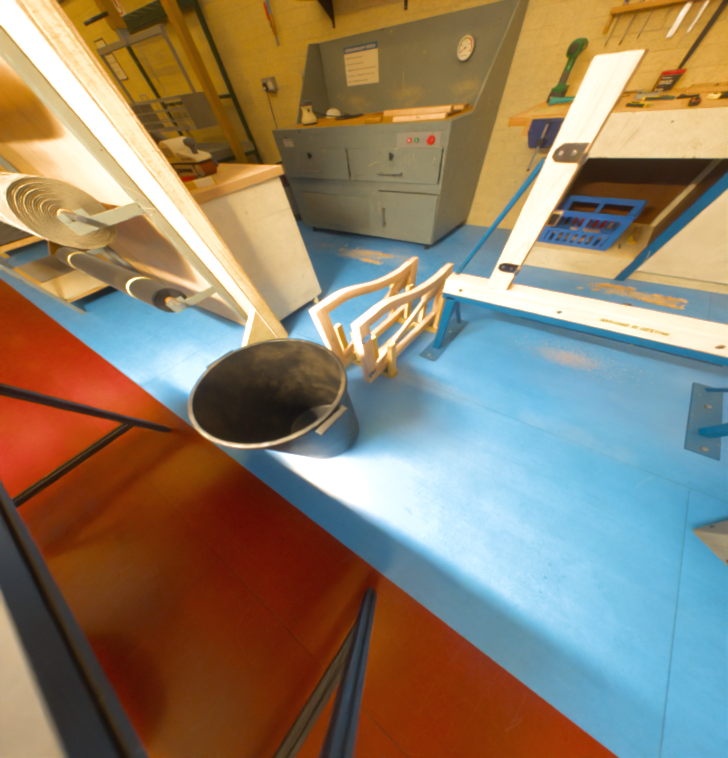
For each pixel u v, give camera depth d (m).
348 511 0.932
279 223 1.227
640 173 1.567
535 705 0.618
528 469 0.961
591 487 0.902
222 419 0.702
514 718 0.609
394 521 0.897
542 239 1.714
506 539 0.832
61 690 0.220
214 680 0.698
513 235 0.701
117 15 2.063
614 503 0.864
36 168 1.162
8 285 2.577
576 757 0.567
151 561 0.895
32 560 0.317
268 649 0.726
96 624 0.800
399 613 0.745
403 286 1.369
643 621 0.687
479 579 0.775
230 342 1.629
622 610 0.704
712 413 1.018
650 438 0.988
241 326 1.727
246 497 1.001
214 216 0.998
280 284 1.443
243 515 0.960
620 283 1.607
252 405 0.881
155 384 1.455
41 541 0.975
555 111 1.210
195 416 0.594
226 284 1.187
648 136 1.090
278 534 0.908
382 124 1.525
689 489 0.868
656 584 0.729
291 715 0.646
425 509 0.911
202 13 1.999
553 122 1.153
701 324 0.683
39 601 0.280
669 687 0.614
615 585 0.737
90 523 0.999
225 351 1.578
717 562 0.746
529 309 0.876
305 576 0.823
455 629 0.713
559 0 1.248
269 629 0.752
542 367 1.255
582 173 1.695
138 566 0.889
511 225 2.207
